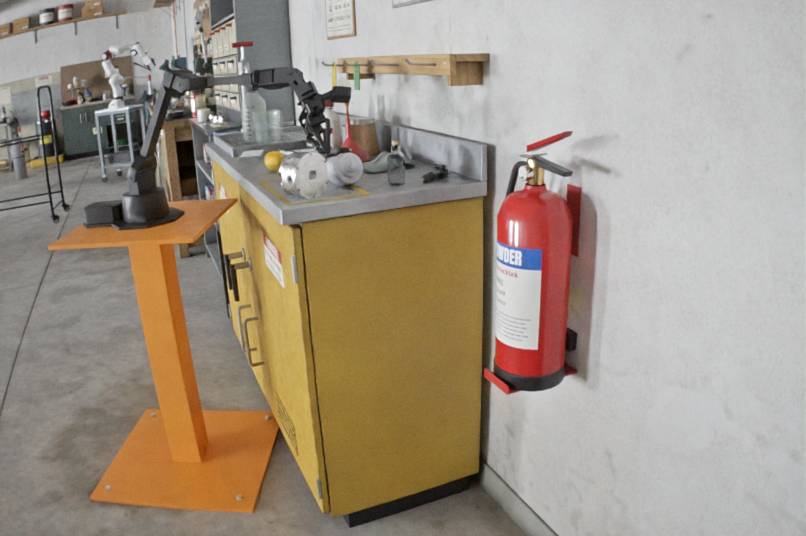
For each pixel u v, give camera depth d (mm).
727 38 780
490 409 1671
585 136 1136
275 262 1530
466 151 1486
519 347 1192
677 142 925
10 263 4117
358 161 1433
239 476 1835
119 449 1979
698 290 936
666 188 967
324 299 1380
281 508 1710
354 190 1412
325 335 1407
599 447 1241
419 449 1613
